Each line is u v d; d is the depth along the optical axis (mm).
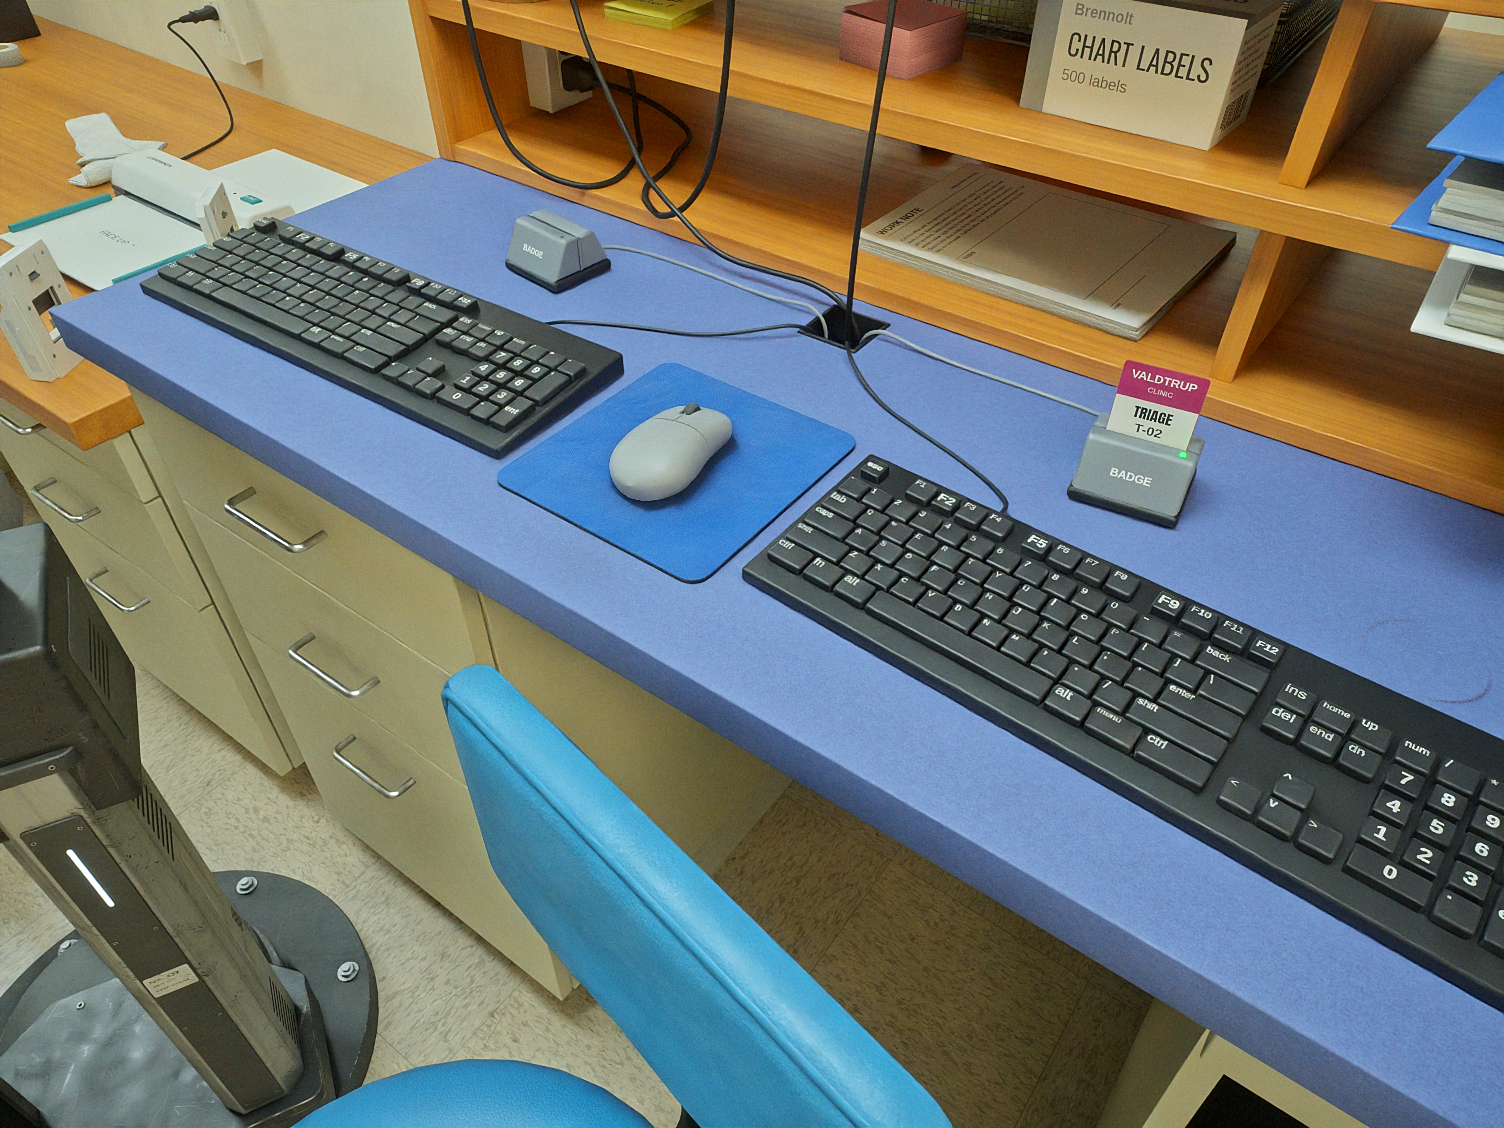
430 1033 1354
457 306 884
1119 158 747
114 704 812
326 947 1392
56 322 928
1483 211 538
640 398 819
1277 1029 467
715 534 698
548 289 959
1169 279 906
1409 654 624
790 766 596
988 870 534
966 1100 1295
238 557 1088
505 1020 1366
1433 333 562
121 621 1592
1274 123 794
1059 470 757
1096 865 519
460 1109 662
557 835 473
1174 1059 677
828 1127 382
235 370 854
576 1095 674
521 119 1223
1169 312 889
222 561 1128
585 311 929
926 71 883
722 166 1123
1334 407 783
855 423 801
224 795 1625
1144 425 706
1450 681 609
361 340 849
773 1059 398
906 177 1101
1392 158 742
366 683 1028
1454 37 941
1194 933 493
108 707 794
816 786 590
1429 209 571
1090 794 550
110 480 1210
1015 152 782
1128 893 508
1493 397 792
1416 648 628
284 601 1077
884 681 607
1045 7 773
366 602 940
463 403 785
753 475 746
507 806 507
